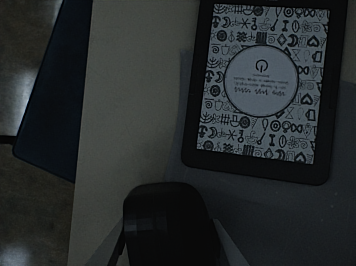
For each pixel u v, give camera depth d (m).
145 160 0.231
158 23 0.231
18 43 1.081
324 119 0.198
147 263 0.149
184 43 0.228
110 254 0.132
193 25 0.227
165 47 0.230
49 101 0.544
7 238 1.075
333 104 0.198
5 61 1.089
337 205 0.205
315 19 0.203
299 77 0.203
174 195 0.166
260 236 0.213
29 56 1.072
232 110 0.209
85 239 0.239
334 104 0.197
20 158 0.556
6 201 1.079
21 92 1.076
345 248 0.203
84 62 0.533
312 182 0.197
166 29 0.230
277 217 0.211
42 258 1.050
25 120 0.553
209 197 0.220
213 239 0.164
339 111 0.205
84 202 0.239
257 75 0.208
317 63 0.202
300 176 0.198
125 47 0.236
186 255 0.154
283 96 0.204
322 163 0.197
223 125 0.210
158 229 0.149
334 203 0.205
